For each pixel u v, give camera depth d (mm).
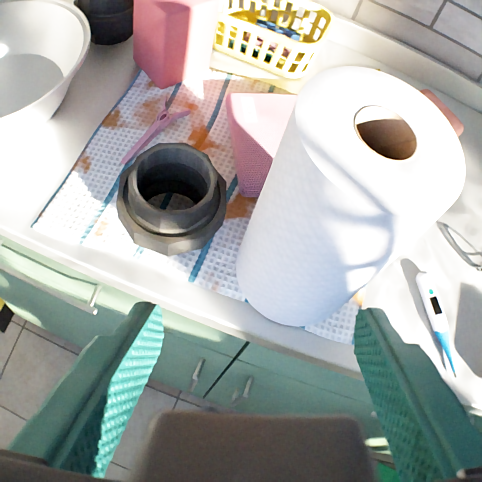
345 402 673
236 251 479
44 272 615
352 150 265
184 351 710
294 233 314
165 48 496
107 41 584
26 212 458
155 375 1055
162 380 1087
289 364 576
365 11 619
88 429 106
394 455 122
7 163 481
